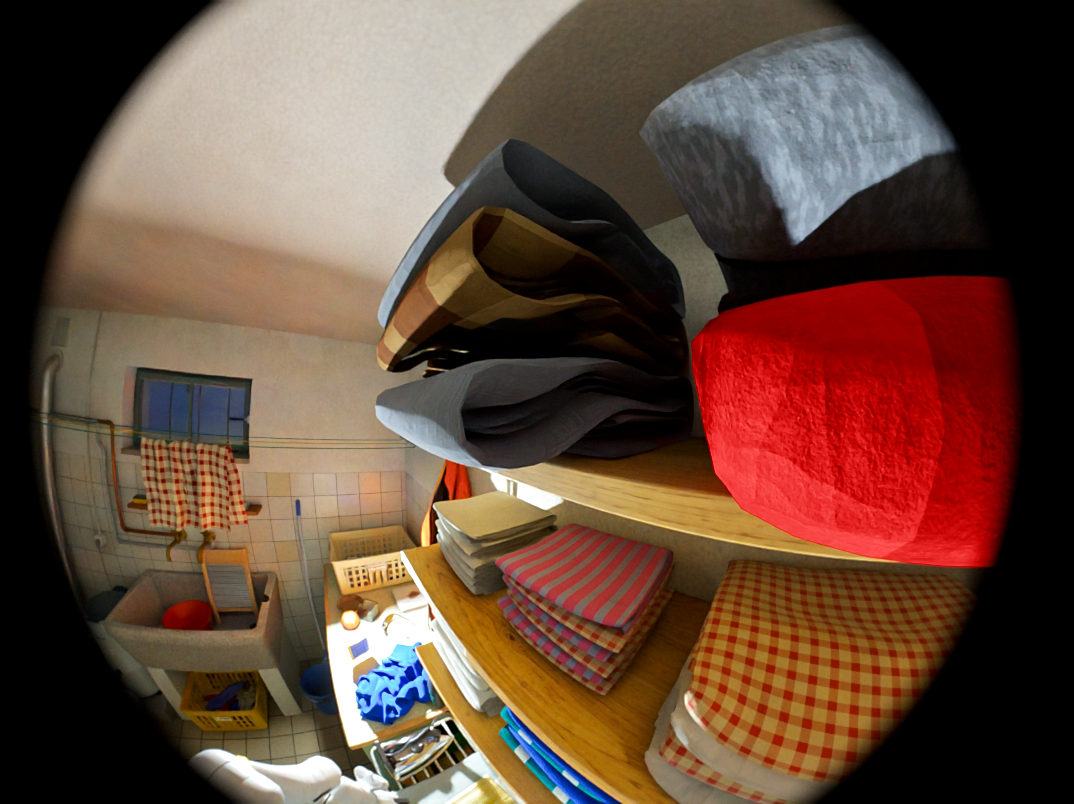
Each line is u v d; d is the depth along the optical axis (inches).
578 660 7.29
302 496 45.14
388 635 30.20
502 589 14.76
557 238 5.85
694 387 14.70
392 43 4.35
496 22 4.15
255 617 28.59
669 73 5.47
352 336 50.92
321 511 47.80
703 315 14.31
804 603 4.79
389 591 42.25
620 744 4.02
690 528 3.60
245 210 11.10
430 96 7.53
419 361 18.51
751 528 2.83
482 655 8.92
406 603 38.83
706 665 4.19
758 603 5.72
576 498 5.61
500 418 6.17
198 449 19.11
